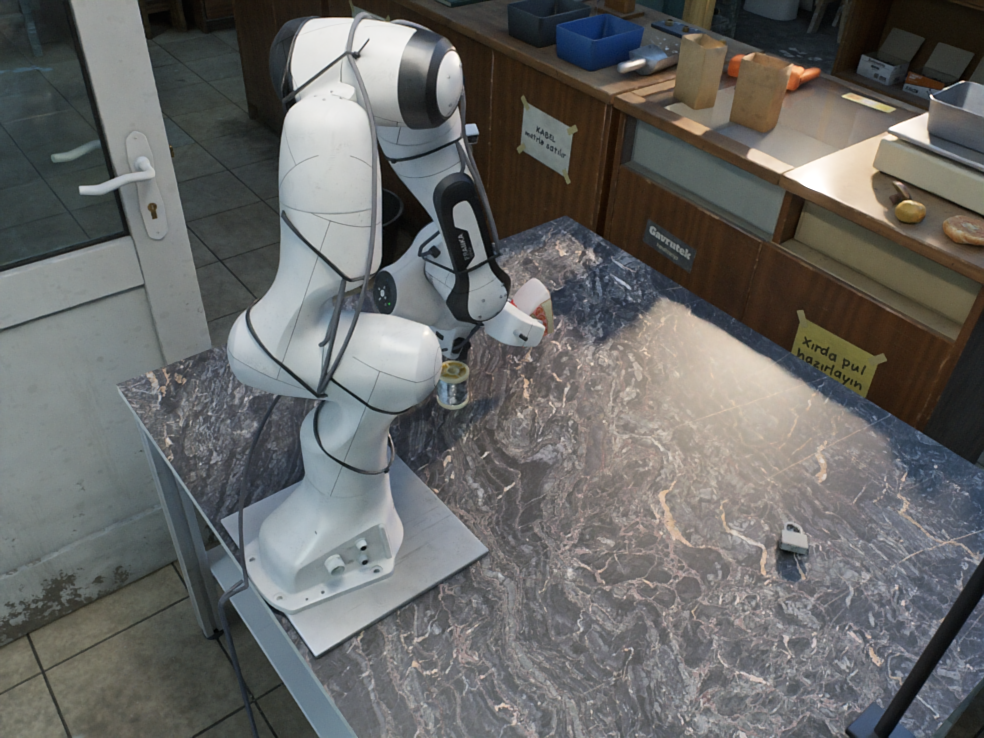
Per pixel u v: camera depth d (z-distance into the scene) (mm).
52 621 1932
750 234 1968
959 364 1695
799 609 1177
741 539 1270
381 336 970
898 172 1793
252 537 1219
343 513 1113
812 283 1878
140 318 1678
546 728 1027
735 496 1337
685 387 1539
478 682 1069
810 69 2230
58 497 1776
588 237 1939
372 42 885
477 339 1622
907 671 1110
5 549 1760
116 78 1402
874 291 1803
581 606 1164
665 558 1235
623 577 1206
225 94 4325
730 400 1517
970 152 1703
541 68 2288
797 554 1252
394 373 967
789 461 1403
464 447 1393
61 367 1626
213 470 1328
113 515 1892
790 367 1599
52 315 1560
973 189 1684
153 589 2011
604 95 2140
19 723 1744
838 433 1462
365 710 1034
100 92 1397
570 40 2235
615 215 2304
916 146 1768
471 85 2601
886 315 1762
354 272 924
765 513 1312
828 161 1874
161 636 1915
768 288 1981
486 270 1191
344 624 1115
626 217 2273
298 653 1097
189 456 1349
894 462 1413
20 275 1471
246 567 1169
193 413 1426
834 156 1896
